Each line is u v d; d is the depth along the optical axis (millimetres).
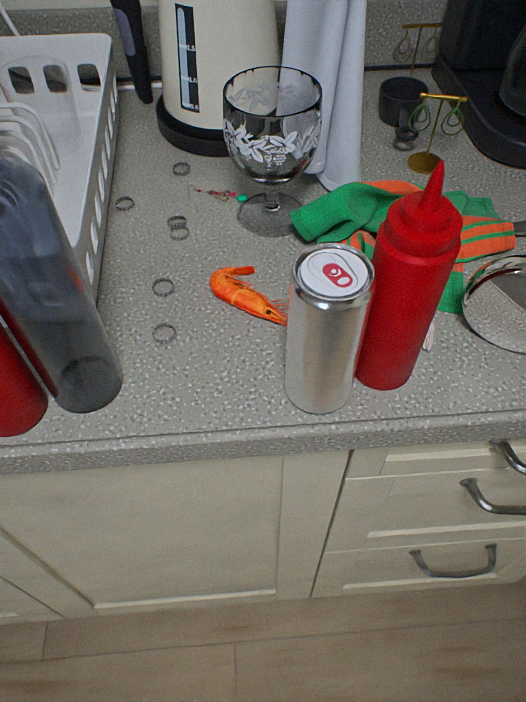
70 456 439
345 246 362
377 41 780
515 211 607
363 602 1197
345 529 762
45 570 811
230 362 483
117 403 458
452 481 644
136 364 483
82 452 435
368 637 1156
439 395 461
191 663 1129
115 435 440
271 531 770
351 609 1189
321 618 1179
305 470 586
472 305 467
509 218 600
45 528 690
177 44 598
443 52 740
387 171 654
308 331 360
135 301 529
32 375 429
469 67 716
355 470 596
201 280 546
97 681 1112
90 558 806
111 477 581
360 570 987
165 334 503
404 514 753
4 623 1076
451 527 810
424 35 779
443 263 341
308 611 1187
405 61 736
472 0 656
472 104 676
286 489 626
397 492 661
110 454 442
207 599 1048
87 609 1036
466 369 477
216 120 646
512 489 703
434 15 759
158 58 776
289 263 560
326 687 1102
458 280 540
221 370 478
